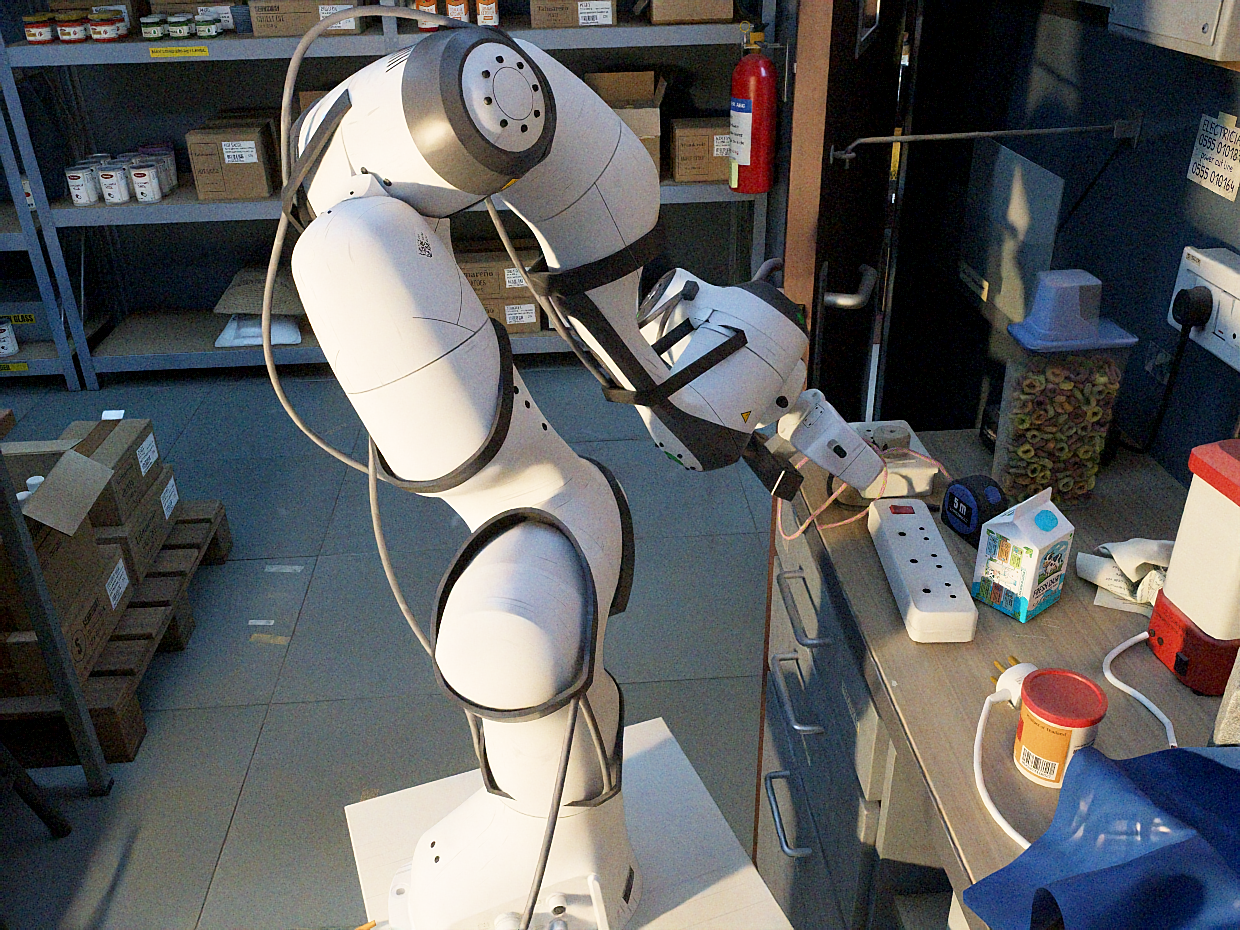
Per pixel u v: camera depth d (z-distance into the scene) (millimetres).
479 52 653
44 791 2011
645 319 1001
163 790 2007
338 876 1822
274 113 3571
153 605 2312
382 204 678
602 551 779
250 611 2502
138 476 2416
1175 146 1220
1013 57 1632
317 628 2438
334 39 3167
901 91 2124
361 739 2116
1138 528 1156
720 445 954
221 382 3682
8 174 3290
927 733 886
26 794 1825
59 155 3725
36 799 1842
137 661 2125
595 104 799
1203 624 901
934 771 849
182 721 2173
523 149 677
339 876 1822
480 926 868
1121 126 1294
